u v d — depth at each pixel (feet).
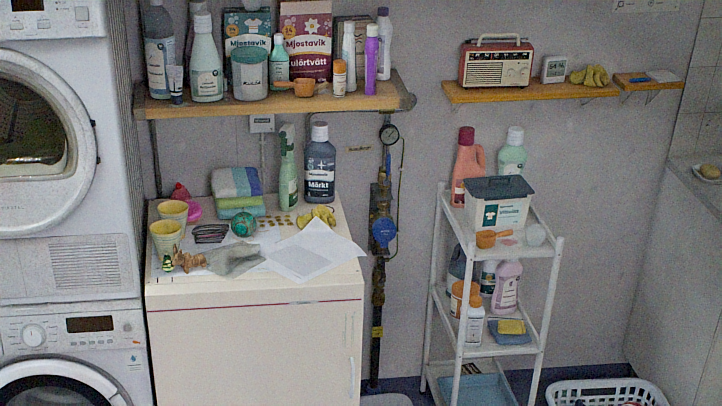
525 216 9.827
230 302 8.670
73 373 8.952
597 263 11.452
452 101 9.565
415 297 11.488
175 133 9.991
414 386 12.282
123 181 8.017
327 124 9.506
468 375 11.563
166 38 8.837
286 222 9.620
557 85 9.780
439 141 10.330
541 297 11.666
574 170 10.692
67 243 8.304
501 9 9.557
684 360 10.603
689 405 10.556
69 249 8.343
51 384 9.009
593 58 9.948
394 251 11.084
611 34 9.816
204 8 9.030
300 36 9.196
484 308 10.905
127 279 8.563
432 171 10.531
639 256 11.451
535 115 10.259
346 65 9.166
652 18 9.759
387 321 11.655
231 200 9.560
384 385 12.225
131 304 8.746
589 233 11.195
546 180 10.732
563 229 11.129
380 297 11.123
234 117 9.950
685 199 10.345
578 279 11.562
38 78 7.416
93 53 7.367
